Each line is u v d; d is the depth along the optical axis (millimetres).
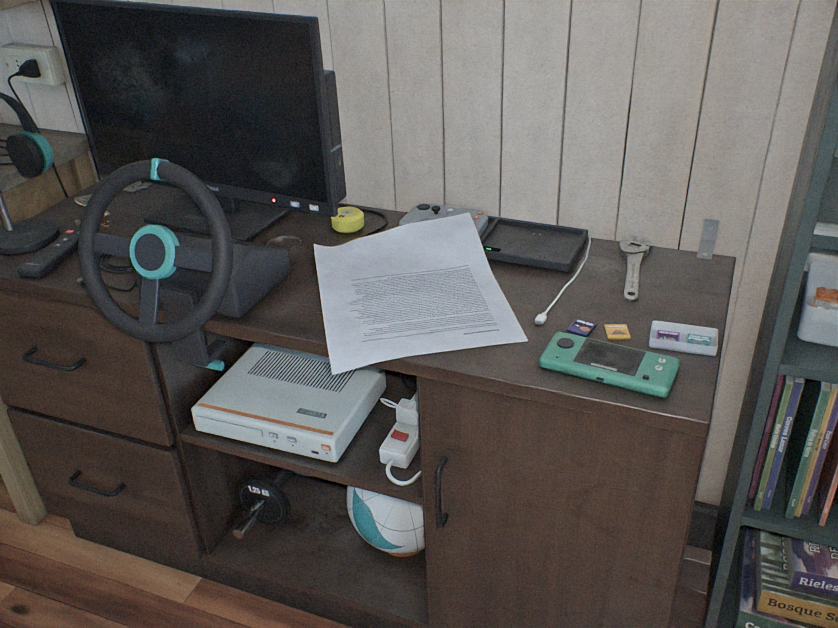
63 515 1750
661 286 1281
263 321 1235
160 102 1457
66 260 1430
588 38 1309
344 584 1577
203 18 1324
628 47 1293
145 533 1663
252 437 1430
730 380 1532
